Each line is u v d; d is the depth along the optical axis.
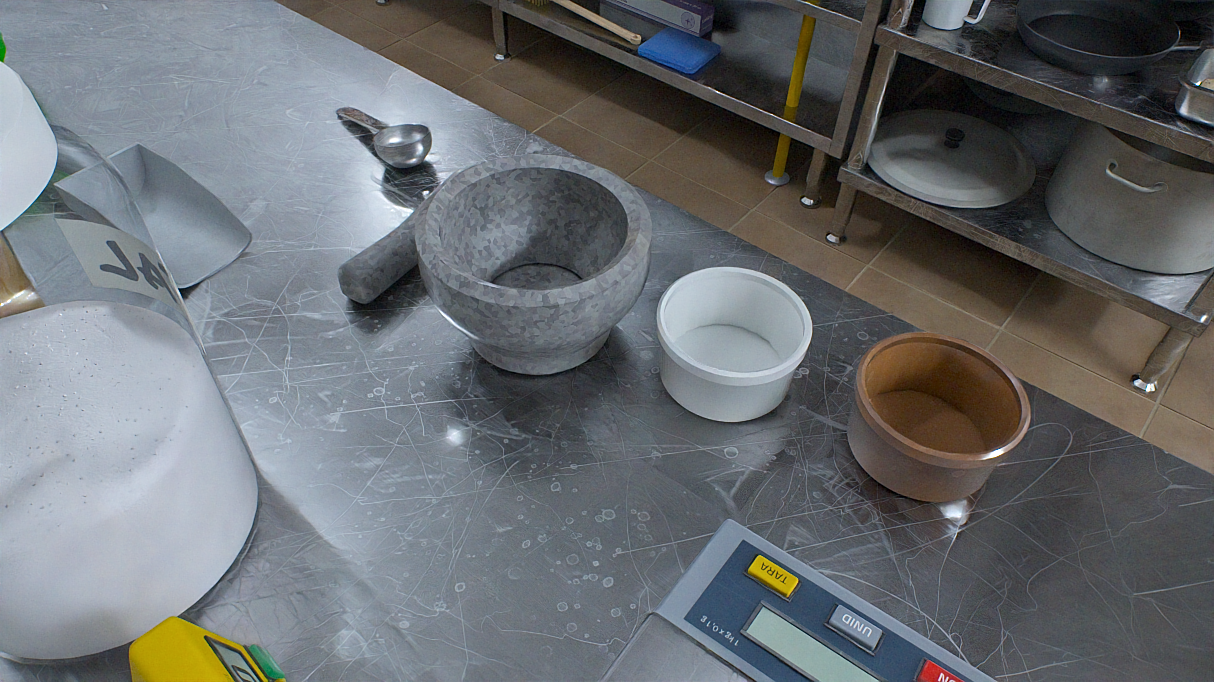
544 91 2.392
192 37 0.765
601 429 0.486
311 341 0.527
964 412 0.492
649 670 0.349
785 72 2.089
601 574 0.426
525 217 0.541
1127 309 1.857
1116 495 0.464
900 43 1.609
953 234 2.015
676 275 0.573
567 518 0.447
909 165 1.807
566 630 0.407
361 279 0.530
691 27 2.188
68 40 0.756
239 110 0.692
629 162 2.179
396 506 0.450
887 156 1.835
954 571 0.432
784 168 2.119
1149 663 0.403
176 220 0.592
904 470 0.444
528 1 2.304
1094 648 0.407
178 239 0.583
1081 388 1.706
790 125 1.949
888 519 0.451
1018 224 1.725
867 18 1.693
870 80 1.703
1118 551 0.442
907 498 0.460
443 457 0.471
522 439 0.480
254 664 0.363
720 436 0.485
